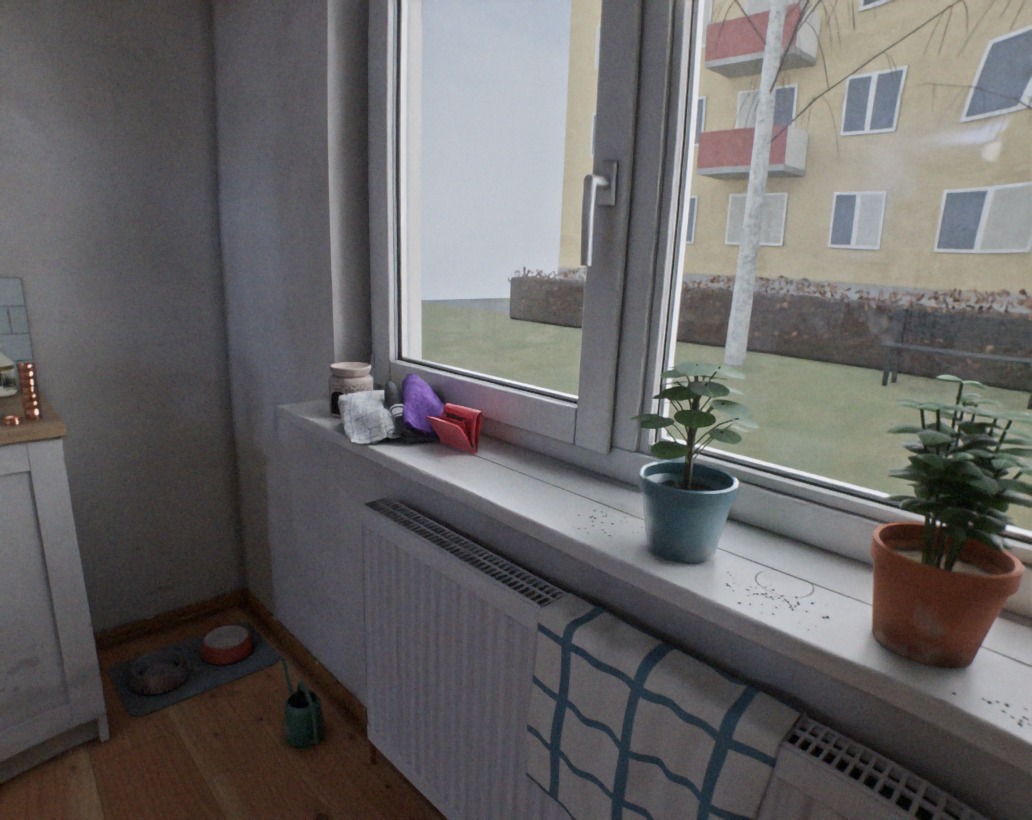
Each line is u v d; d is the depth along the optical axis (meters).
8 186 1.623
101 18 1.689
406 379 1.354
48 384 1.766
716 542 0.805
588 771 0.941
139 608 2.067
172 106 1.835
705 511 0.771
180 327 1.989
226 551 2.242
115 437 1.920
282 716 1.754
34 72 1.623
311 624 1.915
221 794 1.475
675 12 0.900
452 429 1.197
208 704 1.780
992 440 0.568
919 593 0.580
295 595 1.975
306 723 1.628
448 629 1.193
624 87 0.948
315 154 1.493
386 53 1.371
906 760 0.706
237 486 2.223
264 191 1.726
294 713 1.619
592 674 0.906
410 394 1.296
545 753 1.015
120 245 1.823
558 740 0.991
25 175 1.640
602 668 0.895
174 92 1.831
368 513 1.344
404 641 1.312
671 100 0.929
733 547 0.853
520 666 1.045
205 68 1.873
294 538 1.914
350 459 1.581
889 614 0.613
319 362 1.628
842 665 0.612
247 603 2.293
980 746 0.538
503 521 0.965
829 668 0.623
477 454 1.212
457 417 1.236
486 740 1.146
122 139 1.766
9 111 1.605
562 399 1.169
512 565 1.119
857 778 0.672
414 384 1.331
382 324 1.535
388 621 1.355
